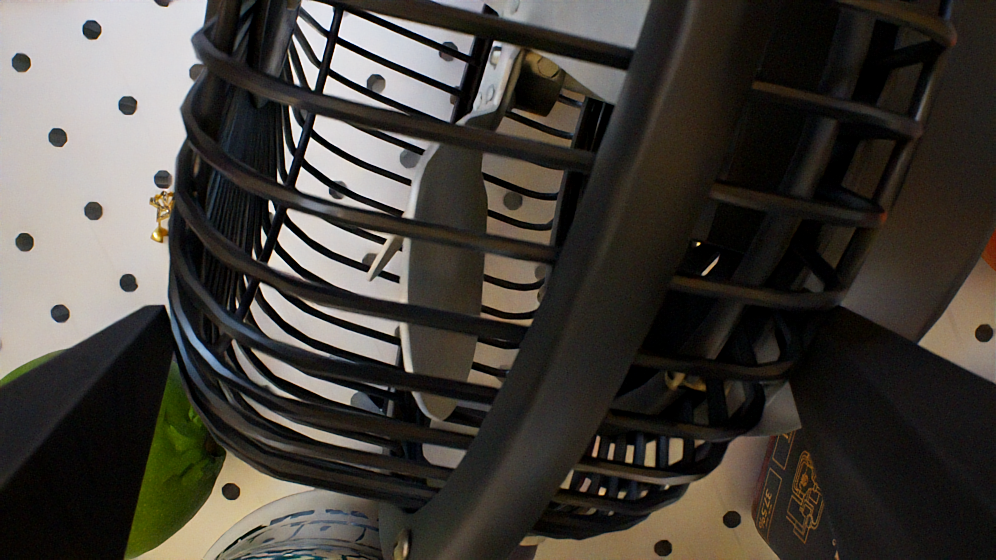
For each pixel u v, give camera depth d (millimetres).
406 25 251
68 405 78
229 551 177
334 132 255
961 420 72
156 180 258
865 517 81
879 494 78
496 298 261
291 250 259
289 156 255
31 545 70
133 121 254
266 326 261
